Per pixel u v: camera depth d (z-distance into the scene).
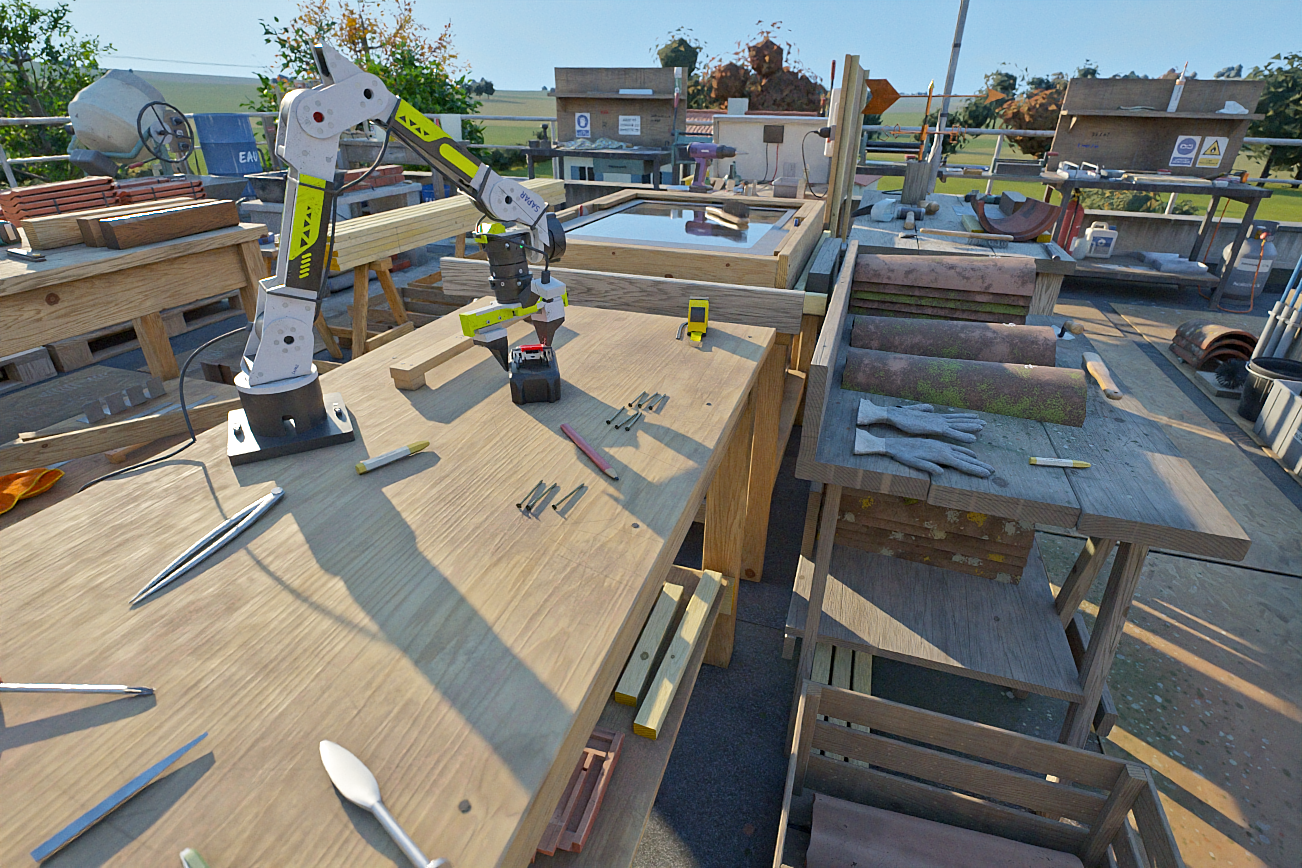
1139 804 1.035
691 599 1.336
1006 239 2.017
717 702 1.510
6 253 1.787
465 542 0.658
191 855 0.362
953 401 1.277
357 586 0.597
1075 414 1.206
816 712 1.182
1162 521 0.935
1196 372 3.323
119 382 3.084
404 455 0.804
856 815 1.159
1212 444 2.677
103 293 1.797
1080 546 2.046
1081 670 1.184
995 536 1.395
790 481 2.388
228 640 0.536
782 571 1.933
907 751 1.187
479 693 0.493
